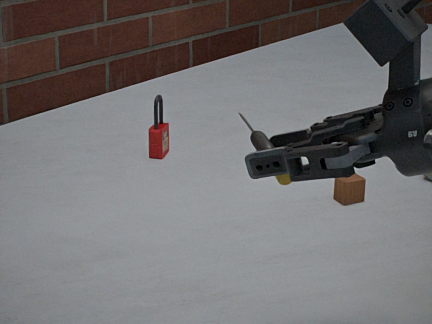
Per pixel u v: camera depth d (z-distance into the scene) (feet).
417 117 2.178
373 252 3.193
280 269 3.067
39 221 3.442
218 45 6.766
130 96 5.120
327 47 6.359
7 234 3.325
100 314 2.768
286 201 3.645
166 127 4.141
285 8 7.354
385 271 3.051
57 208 3.565
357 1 8.248
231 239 3.298
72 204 3.605
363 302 2.845
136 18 6.004
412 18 2.257
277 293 2.904
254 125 4.610
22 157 4.134
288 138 2.563
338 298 2.871
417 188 3.784
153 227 3.396
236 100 5.049
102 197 3.678
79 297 2.870
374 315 2.765
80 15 5.601
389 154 2.230
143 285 2.953
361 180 3.602
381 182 3.850
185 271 3.051
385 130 2.218
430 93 2.183
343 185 3.580
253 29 7.070
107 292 2.905
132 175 3.920
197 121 4.671
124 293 2.899
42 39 5.402
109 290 2.918
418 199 3.667
